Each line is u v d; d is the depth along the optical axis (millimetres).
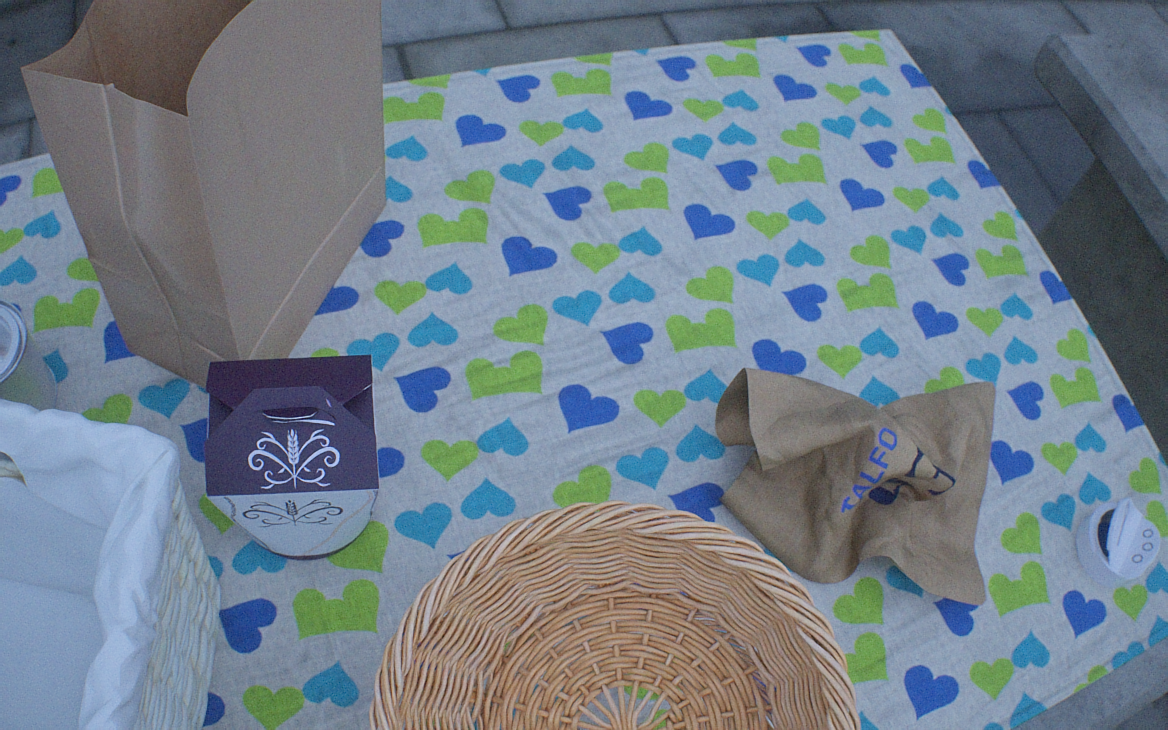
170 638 450
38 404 603
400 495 642
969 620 653
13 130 1745
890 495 665
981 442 675
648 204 806
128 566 383
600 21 2140
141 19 528
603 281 758
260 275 597
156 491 404
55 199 721
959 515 684
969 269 829
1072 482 728
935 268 822
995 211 874
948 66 2279
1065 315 821
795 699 458
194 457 631
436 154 801
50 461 415
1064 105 1078
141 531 393
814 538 640
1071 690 633
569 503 658
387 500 639
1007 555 685
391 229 754
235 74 491
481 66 2005
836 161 870
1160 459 755
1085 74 1041
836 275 799
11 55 1853
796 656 451
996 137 2167
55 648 527
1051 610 666
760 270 788
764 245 803
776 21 2246
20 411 406
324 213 658
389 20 2045
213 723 541
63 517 474
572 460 675
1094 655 650
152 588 394
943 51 2310
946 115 936
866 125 904
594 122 847
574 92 863
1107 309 1252
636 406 705
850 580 658
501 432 678
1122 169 1014
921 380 757
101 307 677
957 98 2216
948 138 917
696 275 775
